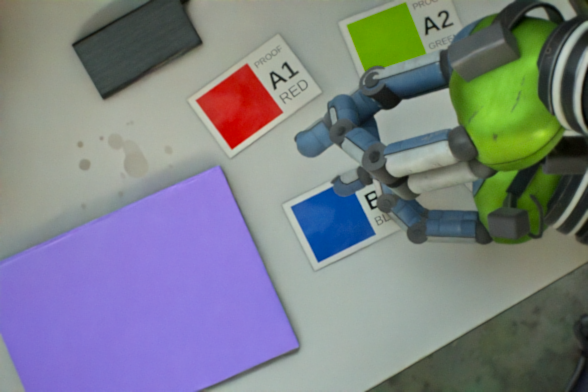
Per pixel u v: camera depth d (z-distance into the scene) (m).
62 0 0.945
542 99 0.540
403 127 0.935
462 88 0.562
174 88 0.939
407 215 0.833
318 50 0.940
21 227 0.933
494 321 1.818
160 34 0.931
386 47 0.937
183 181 0.924
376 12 0.939
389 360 0.923
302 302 0.926
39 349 0.916
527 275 0.926
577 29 0.532
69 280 0.919
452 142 0.559
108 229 0.922
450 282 0.926
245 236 0.920
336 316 0.925
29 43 0.943
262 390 0.922
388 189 0.831
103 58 0.930
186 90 0.939
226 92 0.936
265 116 0.935
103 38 0.931
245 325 0.916
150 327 0.916
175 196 0.923
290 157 0.934
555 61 0.531
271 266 0.929
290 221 0.929
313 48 0.940
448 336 0.924
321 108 0.937
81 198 0.934
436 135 0.567
